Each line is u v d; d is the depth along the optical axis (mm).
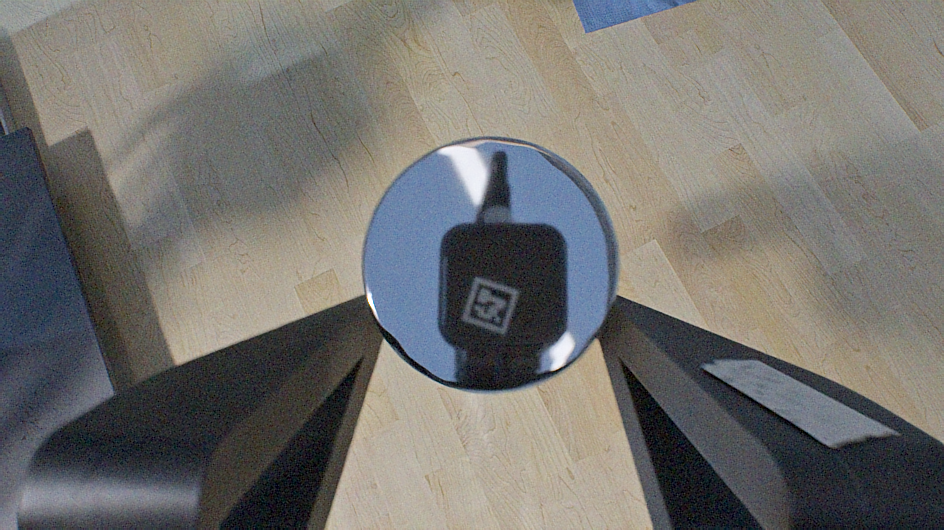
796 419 78
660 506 108
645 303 468
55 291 440
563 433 447
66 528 70
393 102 520
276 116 521
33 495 70
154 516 70
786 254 474
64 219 504
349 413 123
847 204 482
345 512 439
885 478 69
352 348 122
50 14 554
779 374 91
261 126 519
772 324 461
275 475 111
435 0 543
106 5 554
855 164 490
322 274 484
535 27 532
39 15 554
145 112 526
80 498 70
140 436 74
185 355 472
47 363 428
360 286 481
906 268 467
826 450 72
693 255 476
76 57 542
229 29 544
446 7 541
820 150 494
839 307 462
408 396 458
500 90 518
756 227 480
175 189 507
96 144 520
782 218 481
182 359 472
